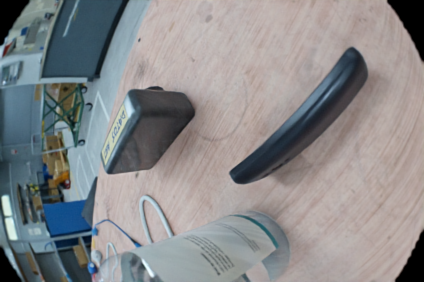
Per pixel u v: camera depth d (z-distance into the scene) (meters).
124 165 0.281
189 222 0.291
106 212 0.516
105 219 0.523
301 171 0.184
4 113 4.371
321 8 0.151
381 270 0.118
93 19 2.031
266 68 0.200
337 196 0.161
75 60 2.277
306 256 0.180
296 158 0.187
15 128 5.103
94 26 2.112
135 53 0.364
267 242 0.172
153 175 0.340
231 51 0.226
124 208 0.430
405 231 0.106
